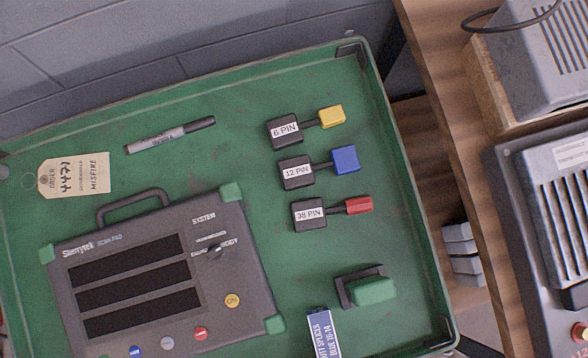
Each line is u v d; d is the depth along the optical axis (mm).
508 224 619
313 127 671
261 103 677
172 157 666
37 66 663
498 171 611
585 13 513
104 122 673
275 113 675
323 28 845
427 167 1392
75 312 605
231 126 672
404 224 650
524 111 555
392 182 659
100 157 666
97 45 668
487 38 592
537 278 578
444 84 681
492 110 636
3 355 887
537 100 519
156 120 674
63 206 656
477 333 1487
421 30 695
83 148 669
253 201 656
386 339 626
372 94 676
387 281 526
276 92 680
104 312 605
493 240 646
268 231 649
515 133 670
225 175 662
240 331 602
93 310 605
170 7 634
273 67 668
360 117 673
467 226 1192
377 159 664
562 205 553
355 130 670
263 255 644
